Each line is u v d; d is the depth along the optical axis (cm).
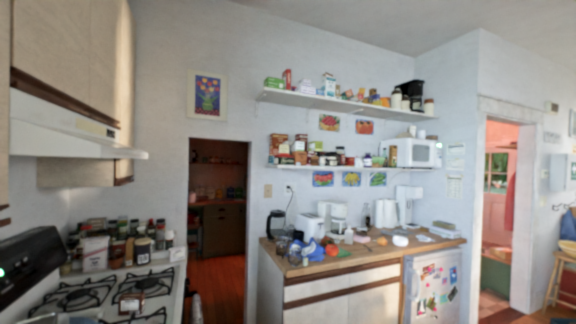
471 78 194.1
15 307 83.1
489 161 463.0
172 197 155.6
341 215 179.2
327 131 203.9
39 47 56.3
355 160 185.5
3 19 45.7
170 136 154.1
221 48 165.7
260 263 173.3
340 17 181.7
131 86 136.4
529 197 234.0
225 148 385.7
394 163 203.5
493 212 455.1
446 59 213.9
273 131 183.4
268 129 181.7
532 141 232.9
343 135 211.0
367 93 220.9
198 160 369.2
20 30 50.1
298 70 190.8
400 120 235.2
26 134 50.0
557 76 248.5
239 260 341.0
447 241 184.7
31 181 102.8
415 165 199.1
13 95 49.1
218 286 268.4
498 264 265.4
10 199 91.3
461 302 197.4
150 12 147.5
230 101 169.3
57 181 109.0
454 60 207.2
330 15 179.6
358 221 220.8
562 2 158.3
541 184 240.5
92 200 138.2
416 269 163.6
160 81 150.9
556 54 228.9
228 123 169.1
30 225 102.9
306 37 193.0
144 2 146.1
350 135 214.2
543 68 235.3
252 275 179.7
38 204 107.8
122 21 117.9
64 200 129.4
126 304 87.6
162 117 151.9
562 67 252.8
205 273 298.5
